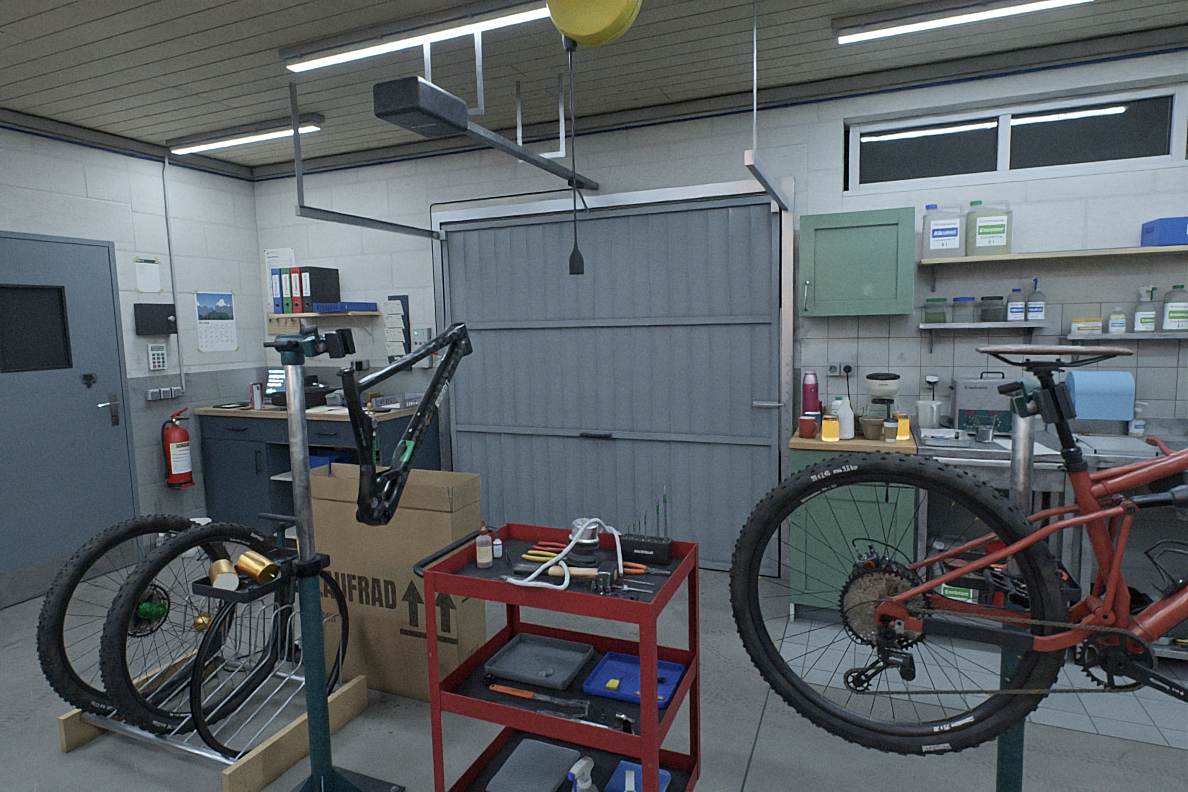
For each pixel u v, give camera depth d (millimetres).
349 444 4104
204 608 3538
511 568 1864
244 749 2138
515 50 2953
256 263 5033
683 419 3882
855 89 3360
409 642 2602
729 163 3654
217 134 4011
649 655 1507
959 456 2826
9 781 2200
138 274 4221
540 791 1884
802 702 1641
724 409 3783
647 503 4023
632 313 3925
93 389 3991
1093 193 3050
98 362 4014
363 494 1898
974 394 3080
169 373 4419
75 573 2311
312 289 4519
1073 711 2441
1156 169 2956
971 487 1442
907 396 3435
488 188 4240
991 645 2940
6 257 3579
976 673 2714
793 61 3160
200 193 4603
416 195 4453
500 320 4280
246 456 4458
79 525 3931
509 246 4193
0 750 2366
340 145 4418
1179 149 3013
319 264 4834
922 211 3323
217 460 4569
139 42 2779
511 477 4371
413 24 2609
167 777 2201
